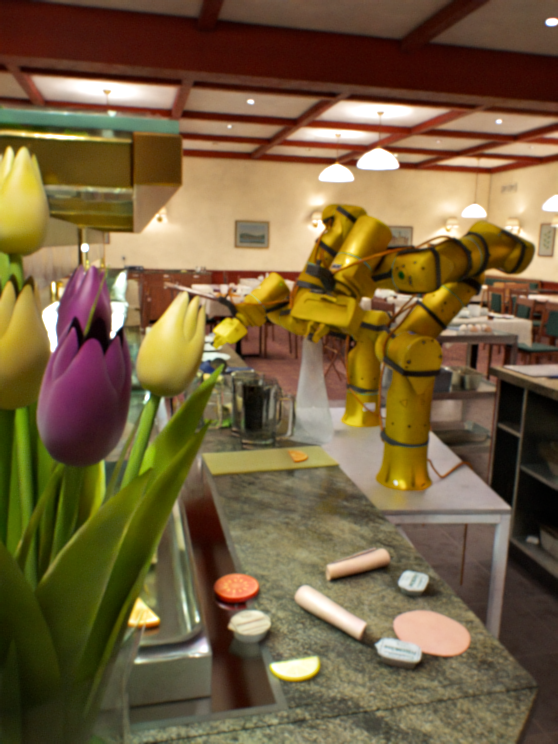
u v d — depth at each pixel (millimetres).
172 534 912
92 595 282
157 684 645
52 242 1005
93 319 373
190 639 674
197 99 6990
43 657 275
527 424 2697
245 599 838
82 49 4332
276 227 11326
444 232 12054
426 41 4551
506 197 11559
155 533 338
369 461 1982
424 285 1495
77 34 4307
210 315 7303
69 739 342
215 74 4587
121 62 4401
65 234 1198
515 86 5068
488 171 11935
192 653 651
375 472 1886
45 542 345
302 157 11116
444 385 3922
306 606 803
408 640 762
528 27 4466
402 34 4684
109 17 4330
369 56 4768
